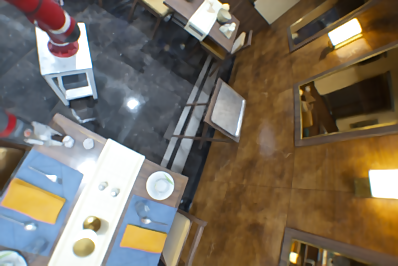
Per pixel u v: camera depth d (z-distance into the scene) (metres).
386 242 0.365
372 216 0.433
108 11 1.638
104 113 1.428
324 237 0.529
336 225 0.523
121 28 1.698
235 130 1.313
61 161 0.616
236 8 2.088
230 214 1.103
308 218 0.640
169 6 1.238
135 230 0.709
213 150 1.821
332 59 0.916
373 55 0.645
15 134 0.348
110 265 0.610
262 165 1.099
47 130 0.493
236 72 2.345
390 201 0.407
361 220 0.457
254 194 1.022
